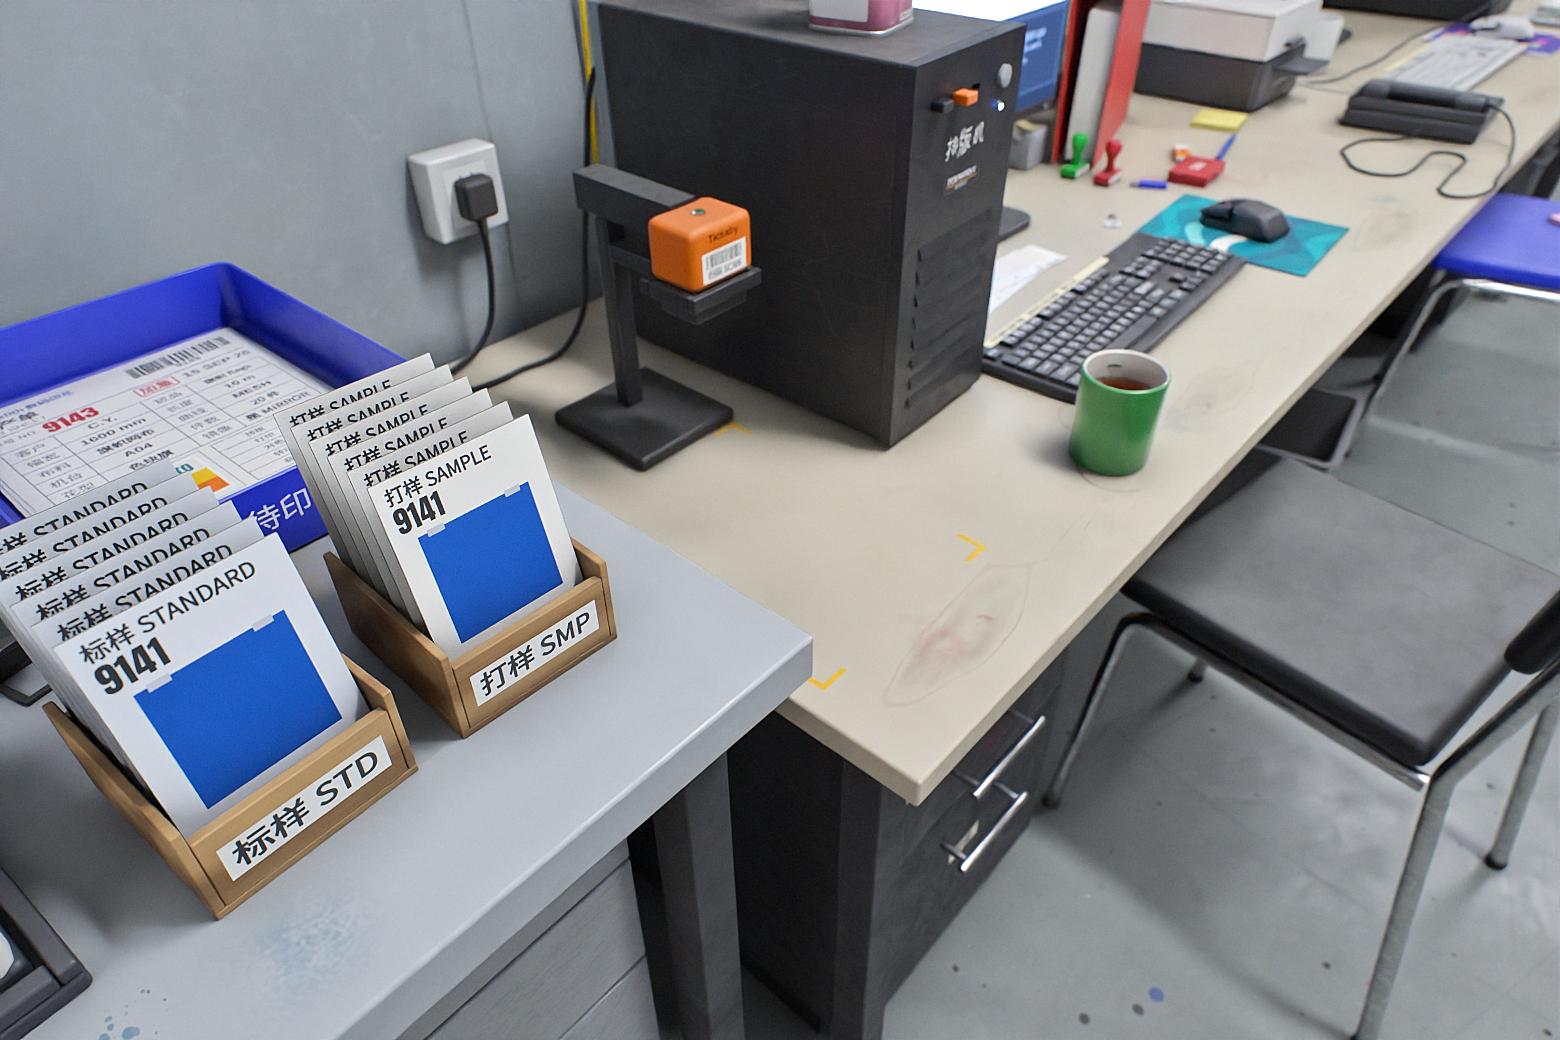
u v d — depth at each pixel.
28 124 0.811
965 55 0.832
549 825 0.496
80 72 0.822
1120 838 1.526
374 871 0.478
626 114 1.020
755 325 1.046
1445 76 1.913
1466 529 2.094
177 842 0.426
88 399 0.797
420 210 1.079
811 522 0.923
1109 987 1.350
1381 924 1.420
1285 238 1.399
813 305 0.979
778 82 0.879
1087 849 1.512
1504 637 1.173
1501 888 1.464
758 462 0.999
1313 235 1.405
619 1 0.974
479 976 0.644
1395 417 2.425
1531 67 2.012
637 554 0.656
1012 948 1.392
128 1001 0.433
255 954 0.447
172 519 0.471
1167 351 1.165
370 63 0.984
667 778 0.535
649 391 1.077
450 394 0.555
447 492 0.506
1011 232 1.417
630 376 1.031
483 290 1.183
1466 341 2.707
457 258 1.140
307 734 0.479
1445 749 1.655
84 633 0.404
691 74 0.939
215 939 0.453
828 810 0.991
